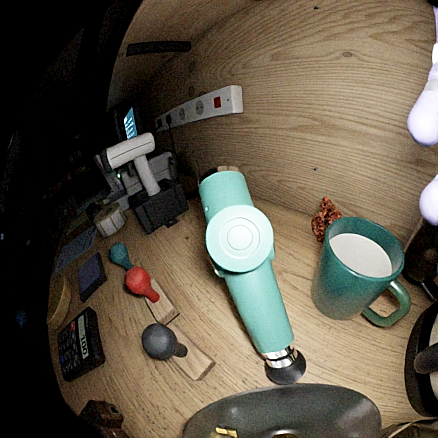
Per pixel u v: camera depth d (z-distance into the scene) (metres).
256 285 0.111
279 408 0.077
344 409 0.055
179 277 0.211
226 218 0.097
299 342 0.143
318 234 0.267
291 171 0.297
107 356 0.088
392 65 0.099
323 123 0.212
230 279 0.115
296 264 0.230
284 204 0.353
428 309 0.121
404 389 0.067
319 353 0.130
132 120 0.421
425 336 0.095
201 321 0.161
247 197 0.136
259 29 0.147
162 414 0.057
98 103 1.792
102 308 0.143
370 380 0.093
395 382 0.080
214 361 0.118
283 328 0.108
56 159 1.181
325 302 0.149
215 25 0.160
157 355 0.074
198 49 0.222
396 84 0.114
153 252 0.250
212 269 0.225
